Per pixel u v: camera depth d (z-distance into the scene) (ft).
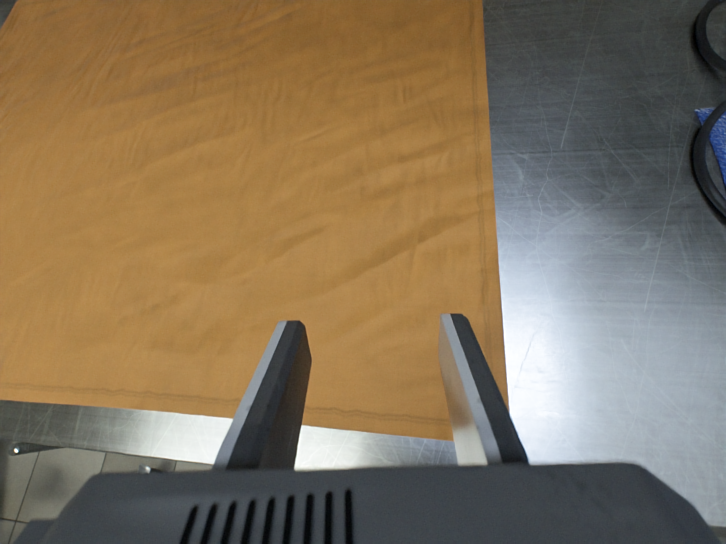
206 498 0.182
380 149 1.000
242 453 0.242
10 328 1.002
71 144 1.222
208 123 1.147
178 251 0.996
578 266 0.804
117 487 0.190
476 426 0.249
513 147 0.935
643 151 0.871
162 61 1.293
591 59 0.989
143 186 1.101
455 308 0.815
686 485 0.641
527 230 0.852
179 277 0.967
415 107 1.030
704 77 0.912
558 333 0.763
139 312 0.950
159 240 1.020
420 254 0.874
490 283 0.821
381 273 0.874
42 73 1.390
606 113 0.924
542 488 0.175
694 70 0.924
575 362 0.739
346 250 0.911
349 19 1.204
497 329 0.784
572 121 0.932
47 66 1.400
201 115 1.165
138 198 1.088
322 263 0.910
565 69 0.992
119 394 0.880
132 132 1.192
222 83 1.200
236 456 0.240
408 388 0.773
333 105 1.085
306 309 0.874
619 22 1.016
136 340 0.923
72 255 1.055
